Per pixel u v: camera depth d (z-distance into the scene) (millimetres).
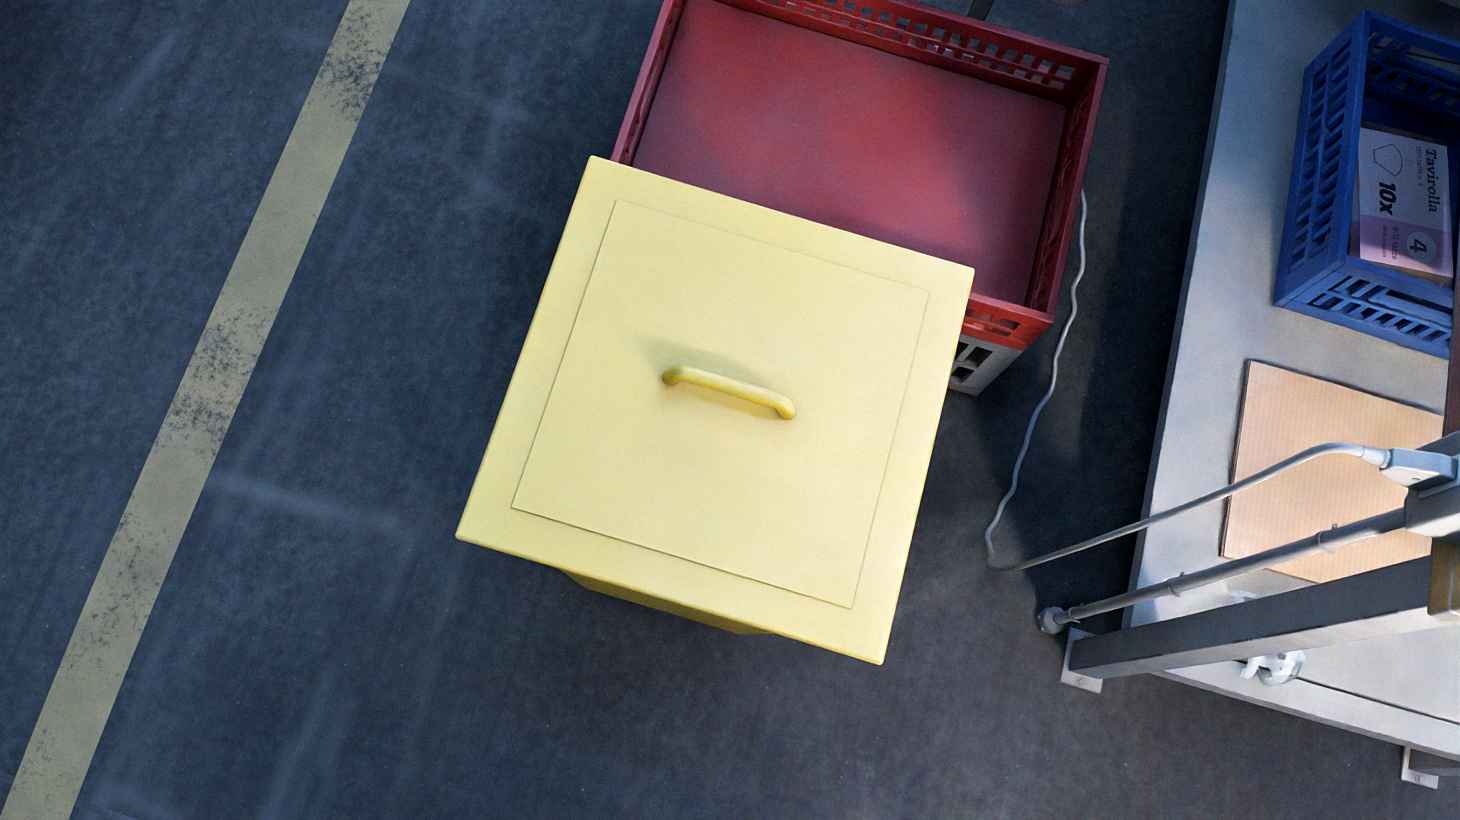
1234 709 1685
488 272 1787
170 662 1593
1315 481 1564
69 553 1623
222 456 1677
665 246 1160
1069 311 1843
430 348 1746
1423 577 935
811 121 1650
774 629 1064
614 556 1071
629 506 1083
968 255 1610
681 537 1079
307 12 1888
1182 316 1640
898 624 1683
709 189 1608
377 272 1773
